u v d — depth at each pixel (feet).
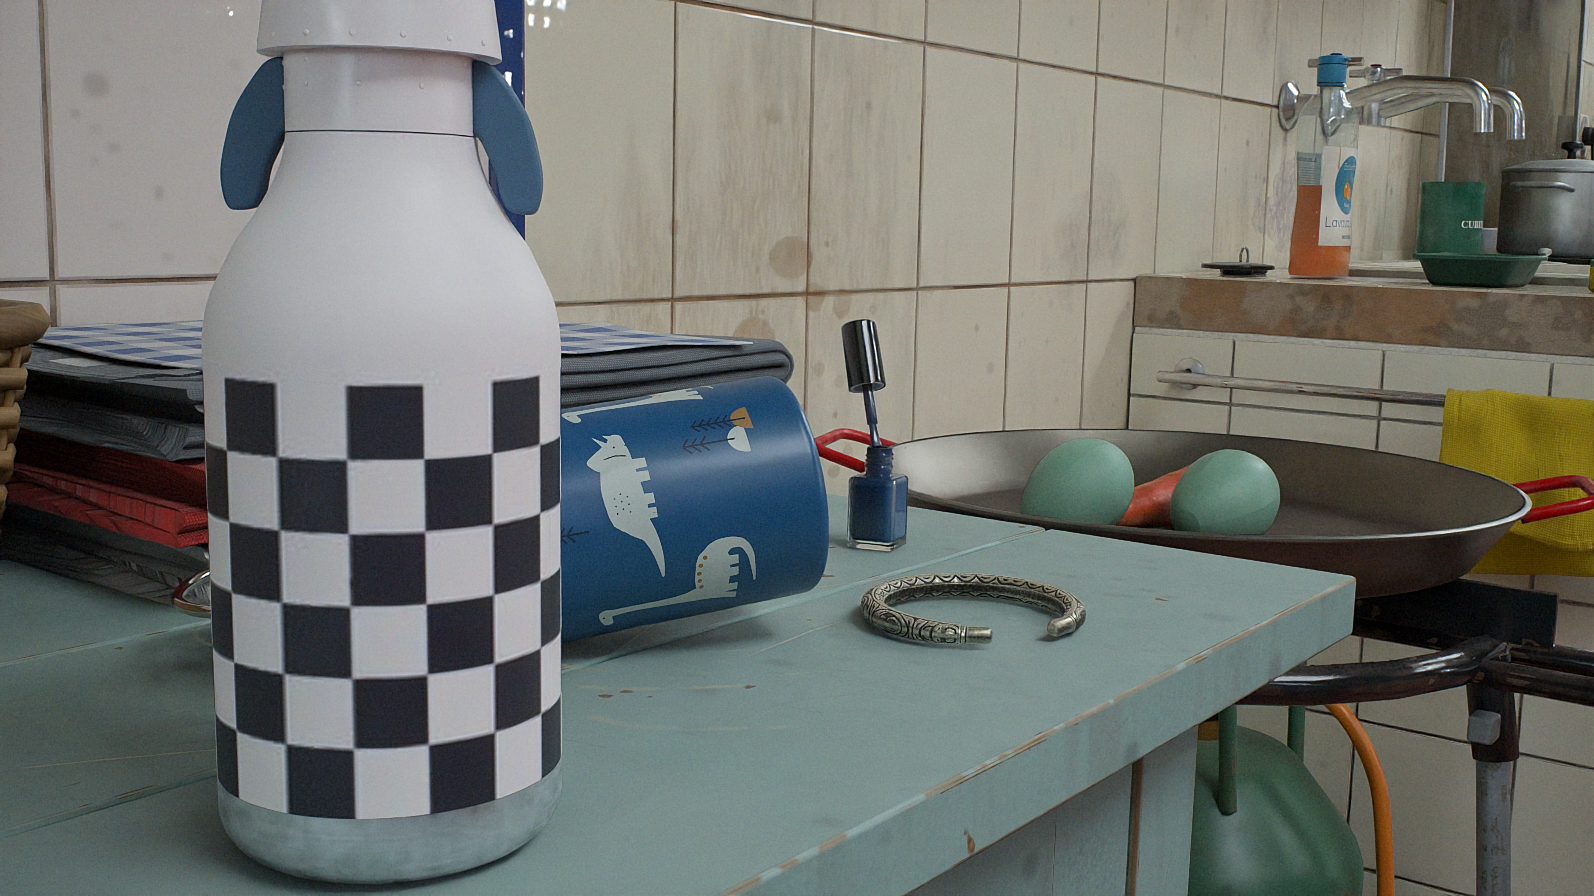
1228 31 5.824
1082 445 3.086
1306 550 2.634
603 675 1.506
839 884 1.132
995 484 3.744
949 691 1.479
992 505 3.561
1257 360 5.155
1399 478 3.538
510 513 1.016
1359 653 5.049
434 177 1.002
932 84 4.311
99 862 1.052
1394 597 3.011
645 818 1.154
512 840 1.051
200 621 1.666
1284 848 4.343
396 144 0.992
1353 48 6.892
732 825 1.144
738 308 3.758
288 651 0.983
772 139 3.791
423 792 1.001
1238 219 6.081
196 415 1.693
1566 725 4.677
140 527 1.690
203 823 1.124
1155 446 3.883
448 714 1.002
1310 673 2.667
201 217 2.626
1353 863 4.474
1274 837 4.353
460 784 1.013
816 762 1.280
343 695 0.982
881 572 1.963
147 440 1.714
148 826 1.116
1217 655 1.654
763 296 3.836
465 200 1.013
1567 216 7.623
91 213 2.475
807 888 1.100
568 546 1.463
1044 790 1.371
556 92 3.226
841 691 1.472
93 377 1.801
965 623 1.728
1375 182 7.311
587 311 3.363
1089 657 1.603
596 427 1.518
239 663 1.006
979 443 3.781
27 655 1.524
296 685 0.985
